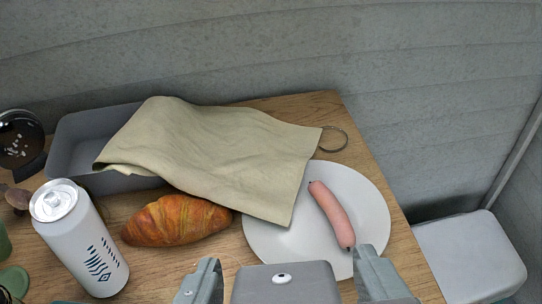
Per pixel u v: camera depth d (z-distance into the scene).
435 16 0.706
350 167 0.601
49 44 0.582
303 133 0.652
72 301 0.453
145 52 0.644
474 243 0.969
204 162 0.572
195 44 0.655
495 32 0.754
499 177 1.173
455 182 1.149
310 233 0.516
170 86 0.709
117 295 0.461
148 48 0.641
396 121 0.892
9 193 0.519
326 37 0.696
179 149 0.565
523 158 1.079
